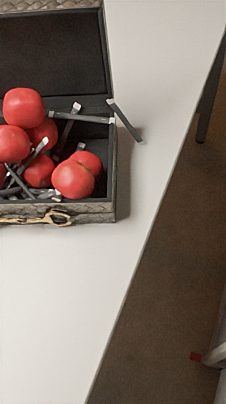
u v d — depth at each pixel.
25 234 0.606
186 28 0.791
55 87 0.606
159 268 1.311
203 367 1.154
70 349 0.518
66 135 0.628
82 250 0.584
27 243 0.599
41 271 0.575
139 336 1.214
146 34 0.794
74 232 0.599
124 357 1.189
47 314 0.544
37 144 0.591
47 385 0.500
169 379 1.148
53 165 0.602
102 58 0.551
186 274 1.292
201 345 1.184
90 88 0.606
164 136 0.668
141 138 0.671
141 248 0.576
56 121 0.631
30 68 0.571
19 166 0.596
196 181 1.455
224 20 0.791
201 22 0.795
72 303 0.547
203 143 1.533
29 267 0.580
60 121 0.631
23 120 0.540
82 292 0.553
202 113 1.371
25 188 0.583
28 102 0.529
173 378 1.148
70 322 0.535
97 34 0.515
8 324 0.542
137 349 1.197
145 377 1.157
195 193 1.432
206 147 1.523
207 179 1.454
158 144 0.662
